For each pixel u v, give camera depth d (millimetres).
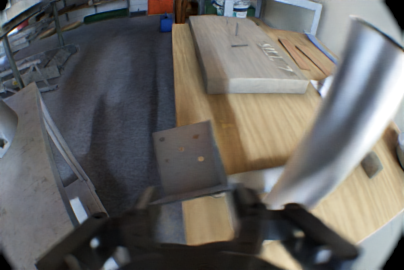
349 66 65
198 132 191
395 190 256
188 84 439
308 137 105
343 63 69
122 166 1201
